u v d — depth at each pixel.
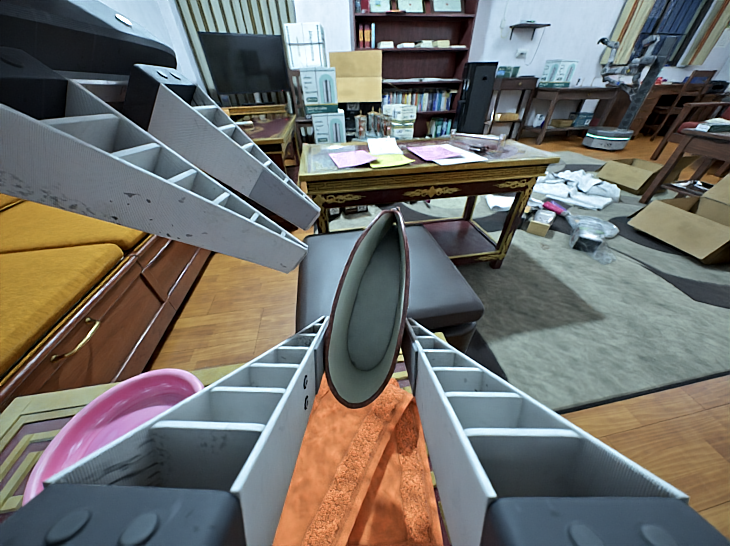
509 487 0.056
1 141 0.062
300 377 0.076
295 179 2.314
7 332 0.536
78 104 0.081
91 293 0.724
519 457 0.054
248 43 2.675
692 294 1.178
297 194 0.147
